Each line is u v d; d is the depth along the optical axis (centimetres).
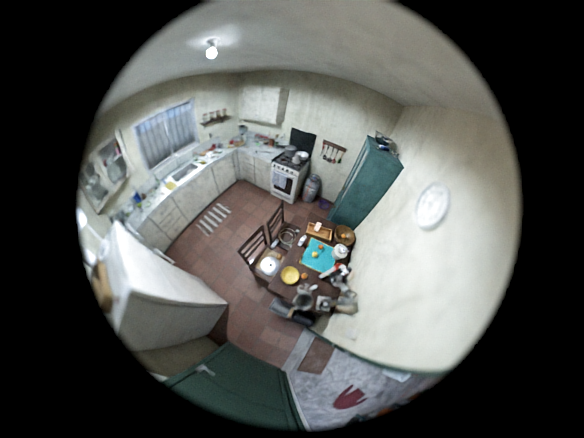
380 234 97.7
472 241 14.8
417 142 74.1
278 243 166.6
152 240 105.5
